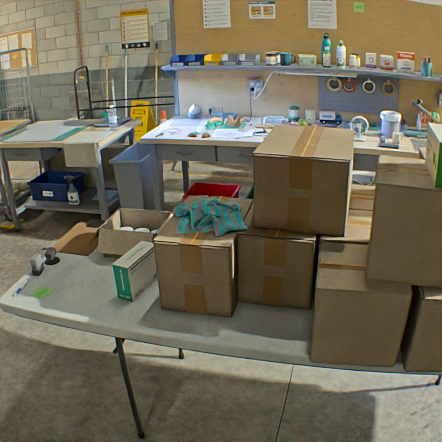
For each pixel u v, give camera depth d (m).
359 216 1.682
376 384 2.230
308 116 3.476
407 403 2.076
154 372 2.406
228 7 3.365
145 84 6.736
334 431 1.974
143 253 1.763
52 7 6.507
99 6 6.346
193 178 5.081
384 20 3.100
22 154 3.639
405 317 1.257
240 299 1.703
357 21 3.163
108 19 6.408
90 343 2.626
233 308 1.643
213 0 3.367
